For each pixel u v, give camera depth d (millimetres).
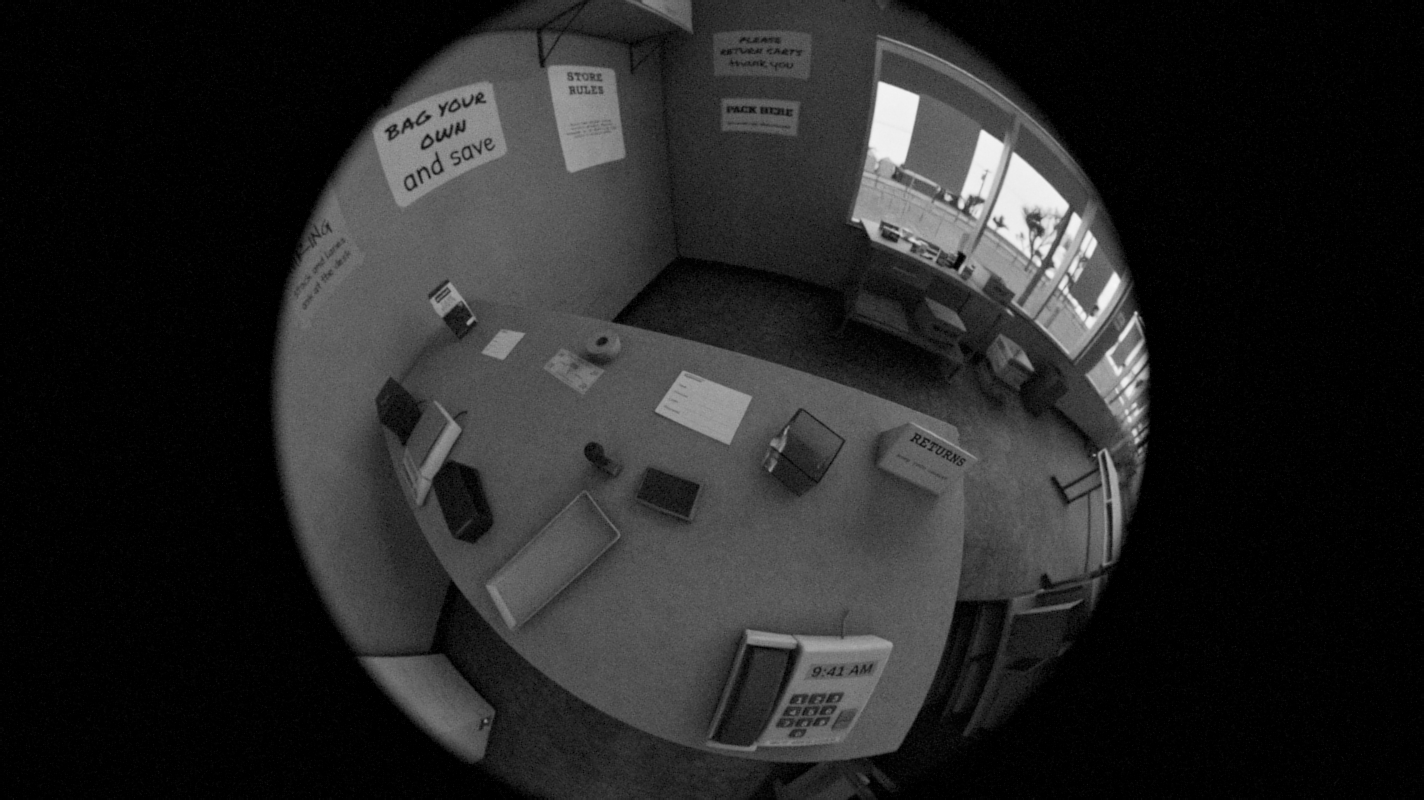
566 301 1337
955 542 255
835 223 1601
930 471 301
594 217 1246
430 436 329
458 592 738
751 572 279
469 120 265
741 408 421
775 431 397
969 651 325
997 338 1300
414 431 333
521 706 396
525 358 510
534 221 886
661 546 301
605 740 379
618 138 1028
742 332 1867
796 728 117
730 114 1122
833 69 567
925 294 1655
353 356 264
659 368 475
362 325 279
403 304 437
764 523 317
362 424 328
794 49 515
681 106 1126
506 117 395
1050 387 1002
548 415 419
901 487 328
